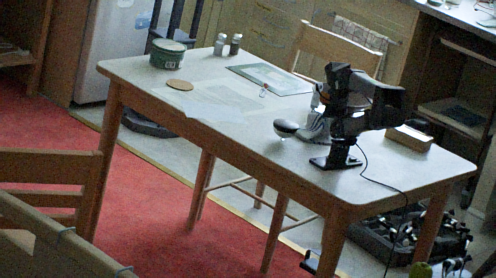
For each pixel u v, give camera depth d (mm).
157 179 5295
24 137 5392
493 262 3496
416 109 5860
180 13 5787
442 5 5672
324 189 3687
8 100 5750
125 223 4835
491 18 5655
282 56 6243
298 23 6134
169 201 5116
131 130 5733
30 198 3166
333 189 3701
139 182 5225
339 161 3869
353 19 5908
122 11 5741
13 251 2790
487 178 5470
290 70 4974
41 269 2731
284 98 4377
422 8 5623
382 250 5009
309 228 5173
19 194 3147
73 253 2636
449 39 5774
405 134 4189
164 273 4527
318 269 3810
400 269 5000
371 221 5108
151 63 4395
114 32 5760
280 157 3845
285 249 4939
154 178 5298
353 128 3766
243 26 6378
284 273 4742
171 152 5604
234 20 6410
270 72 4603
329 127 4074
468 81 6217
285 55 6229
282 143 3961
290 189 3846
